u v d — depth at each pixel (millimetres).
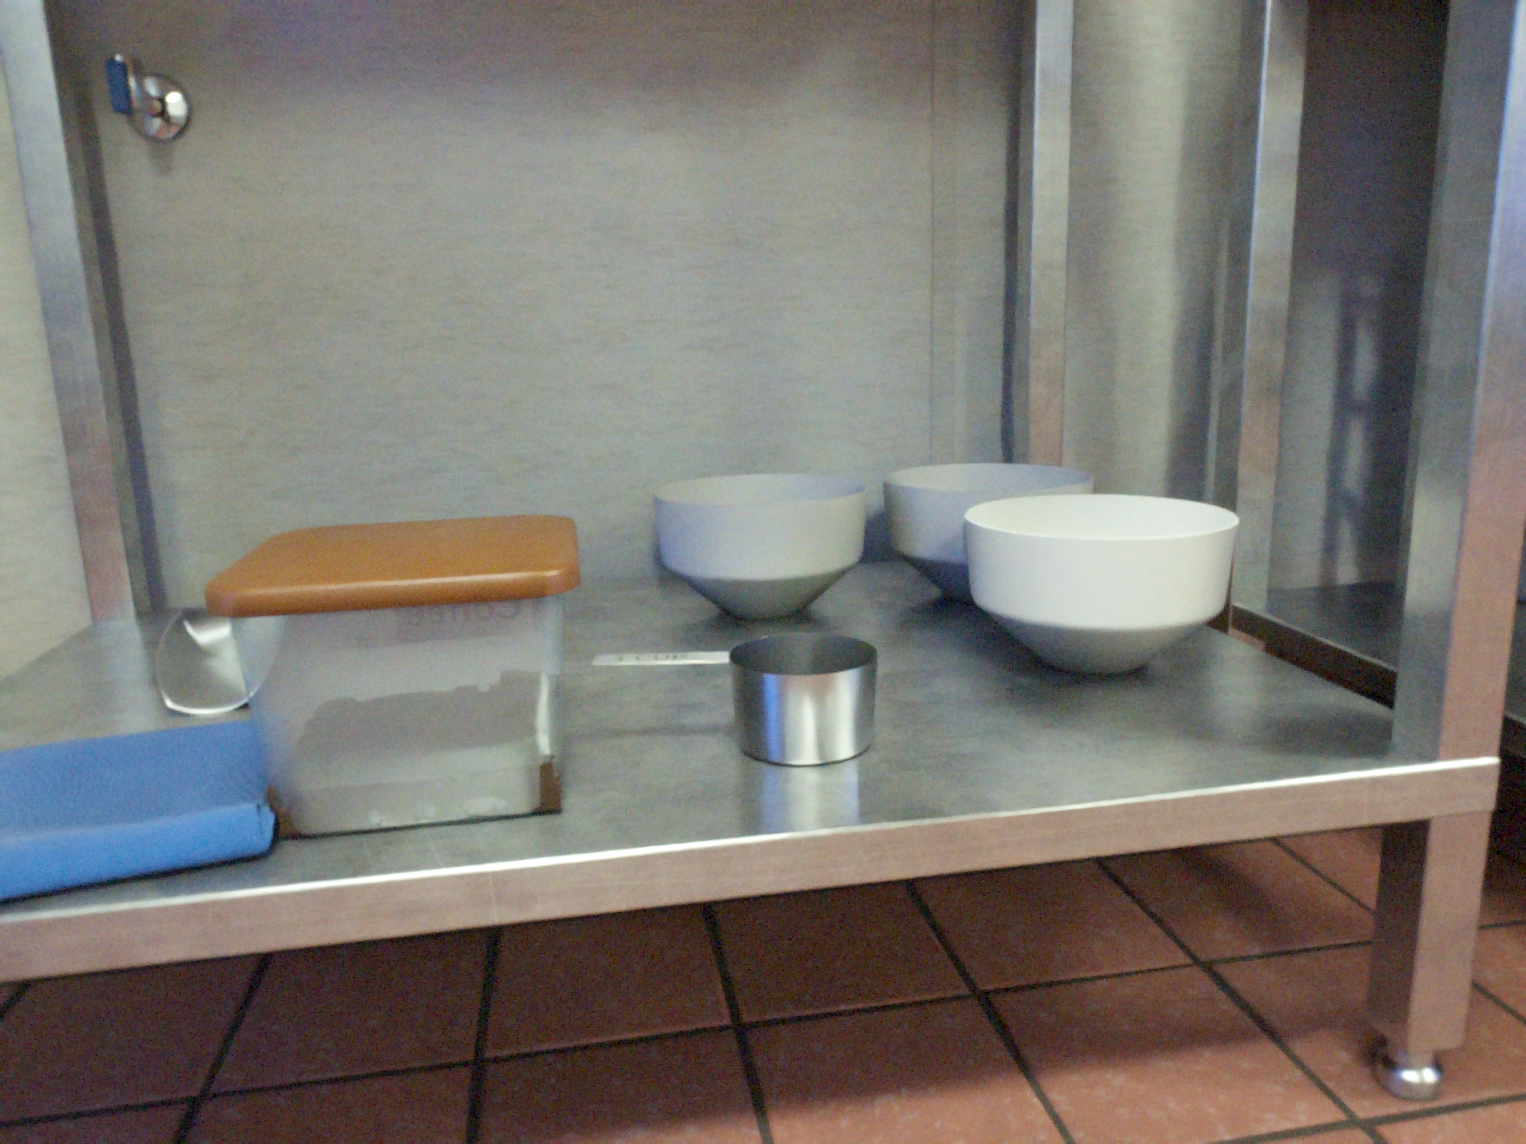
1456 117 536
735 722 619
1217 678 717
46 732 679
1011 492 849
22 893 471
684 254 1047
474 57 981
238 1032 715
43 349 969
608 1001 735
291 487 1028
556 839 517
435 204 1000
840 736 592
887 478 961
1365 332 1186
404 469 1042
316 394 1015
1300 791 560
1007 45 1059
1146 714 656
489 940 817
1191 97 1101
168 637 761
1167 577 666
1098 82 1082
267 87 958
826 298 1078
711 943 804
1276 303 989
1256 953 772
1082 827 542
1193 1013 705
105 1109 648
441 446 1044
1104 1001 720
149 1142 617
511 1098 646
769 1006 725
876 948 788
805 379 1091
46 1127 632
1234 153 991
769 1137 610
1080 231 1109
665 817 537
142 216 961
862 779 575
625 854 504
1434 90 1144
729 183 1041
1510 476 546
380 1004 740
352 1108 640
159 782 581
